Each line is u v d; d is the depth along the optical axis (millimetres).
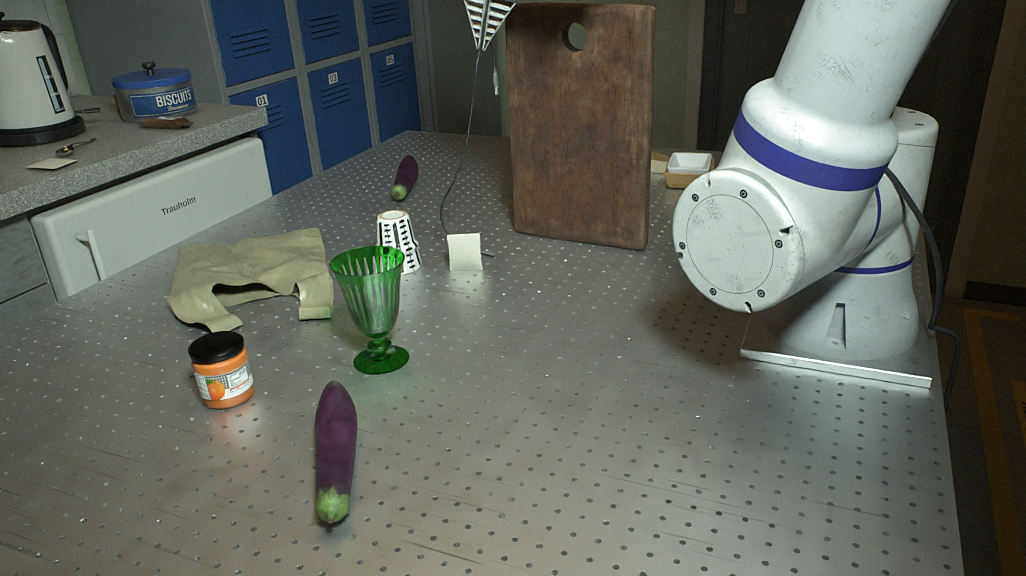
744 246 803
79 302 1258
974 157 2521
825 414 900
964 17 2401
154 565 730
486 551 729
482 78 2950
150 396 996
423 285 1262
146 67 1674
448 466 844
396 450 873
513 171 1392
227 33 1837
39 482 851
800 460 828
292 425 925
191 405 973
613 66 1229
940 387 939
